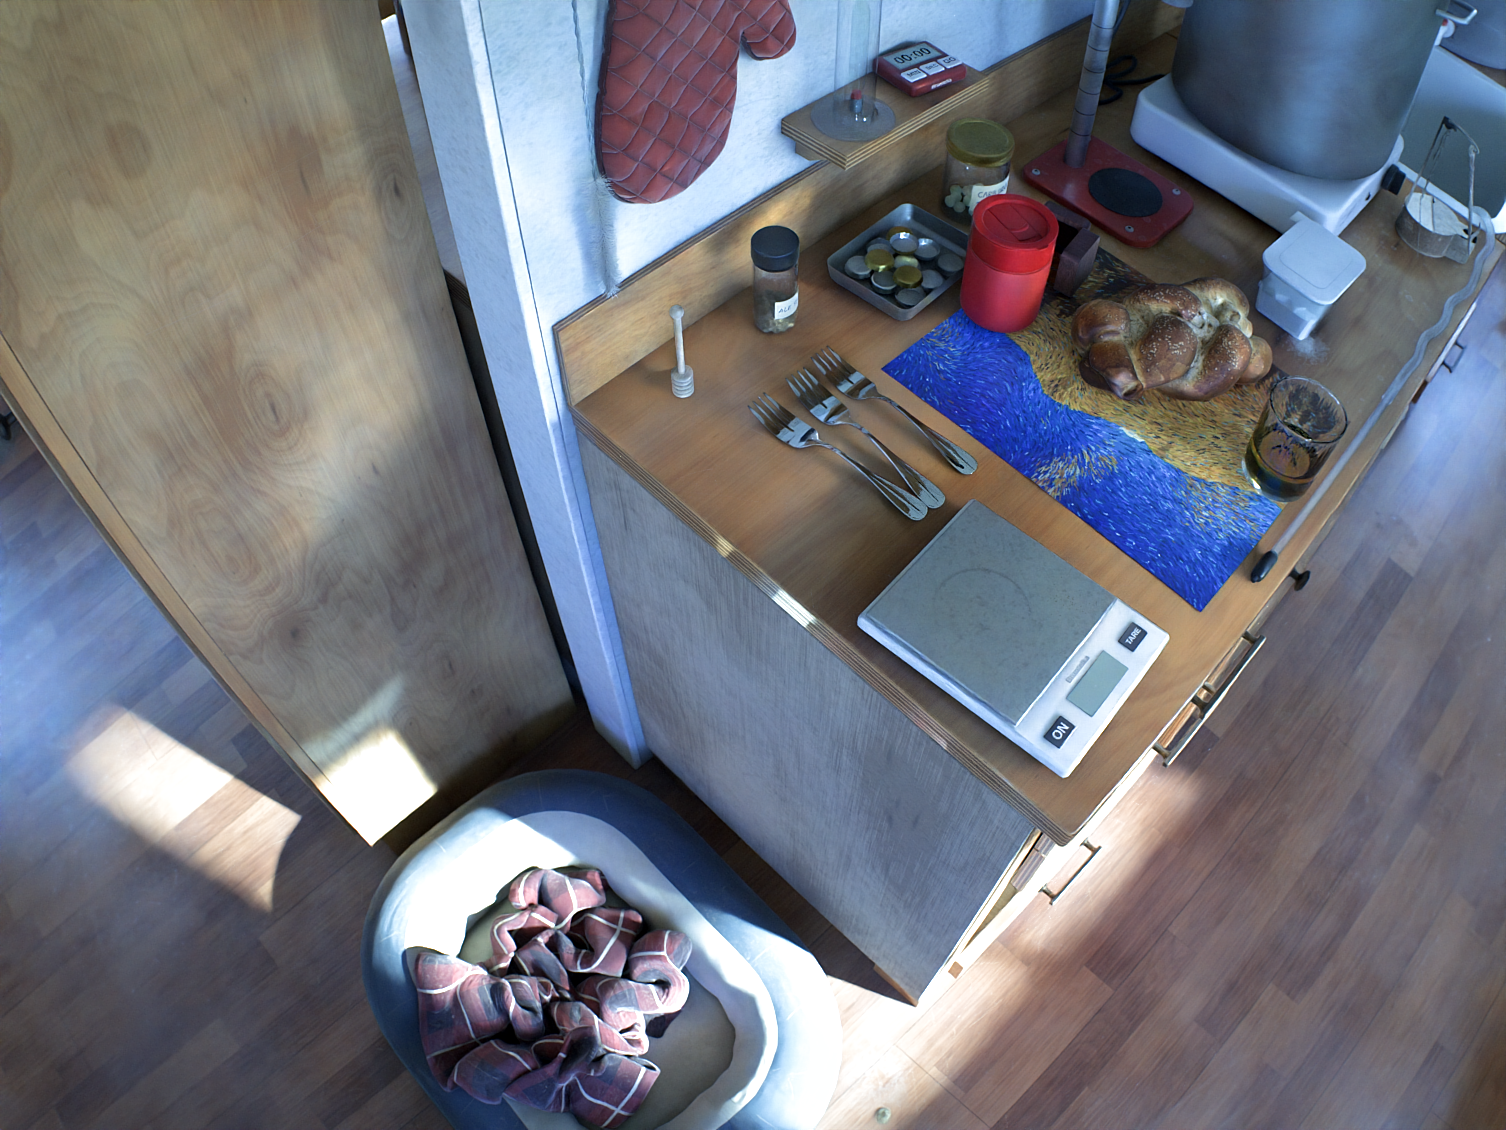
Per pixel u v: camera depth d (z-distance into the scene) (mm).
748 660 1116
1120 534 974
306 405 992
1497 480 2107
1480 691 1828
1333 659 1872
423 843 1538
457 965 1427
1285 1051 1490
